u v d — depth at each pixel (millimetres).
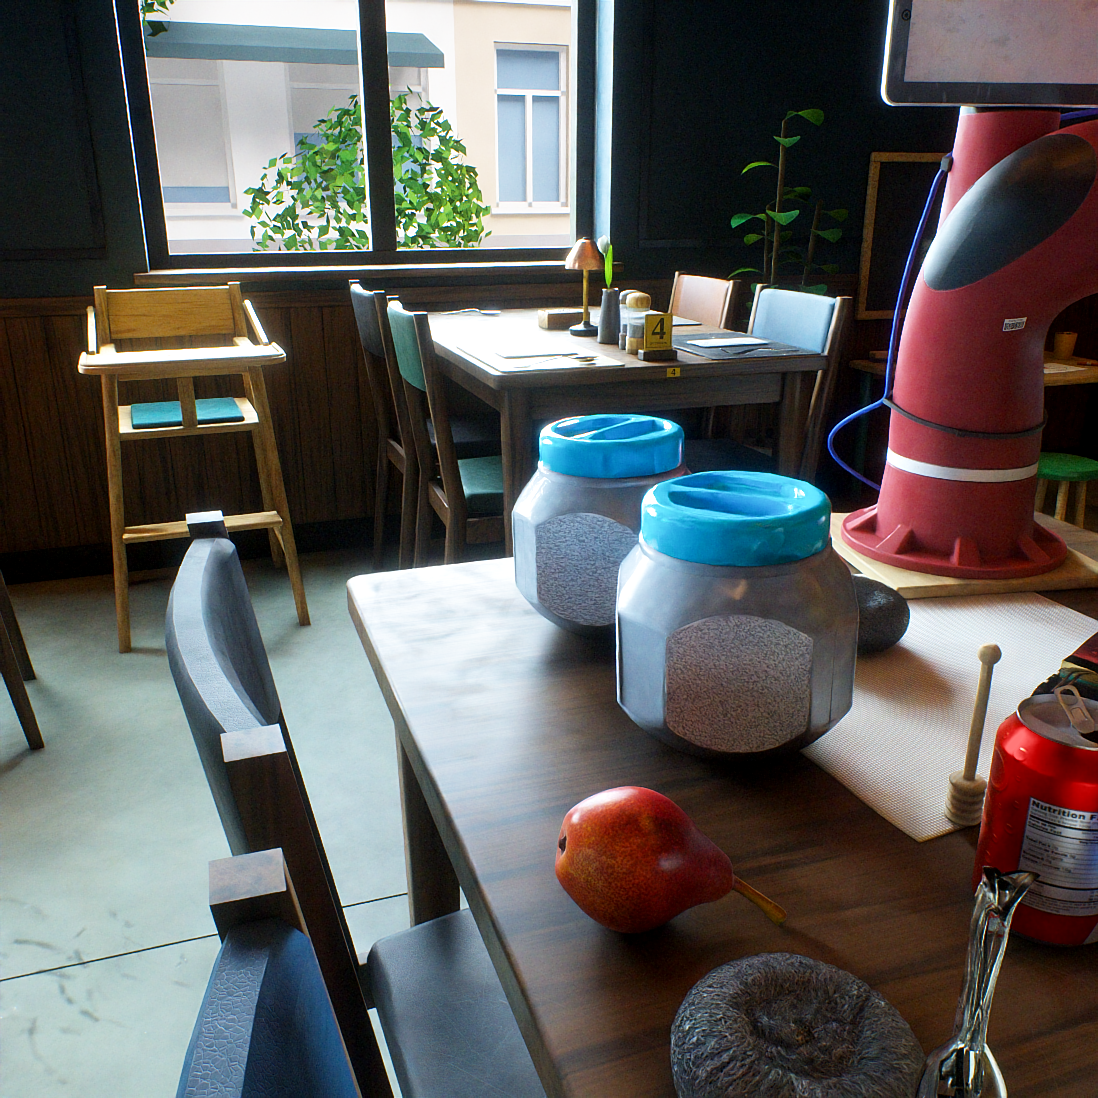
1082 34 839
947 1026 442
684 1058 389
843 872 543
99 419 2943
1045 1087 412
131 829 1851
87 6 2619
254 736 460
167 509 3086
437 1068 779
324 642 2620
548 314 2681
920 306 888
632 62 3115
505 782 625
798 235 3484
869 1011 397
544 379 2058
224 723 488
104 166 2746
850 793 614
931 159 3533
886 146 3485
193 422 2539
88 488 2993
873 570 942
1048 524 1111
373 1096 528
